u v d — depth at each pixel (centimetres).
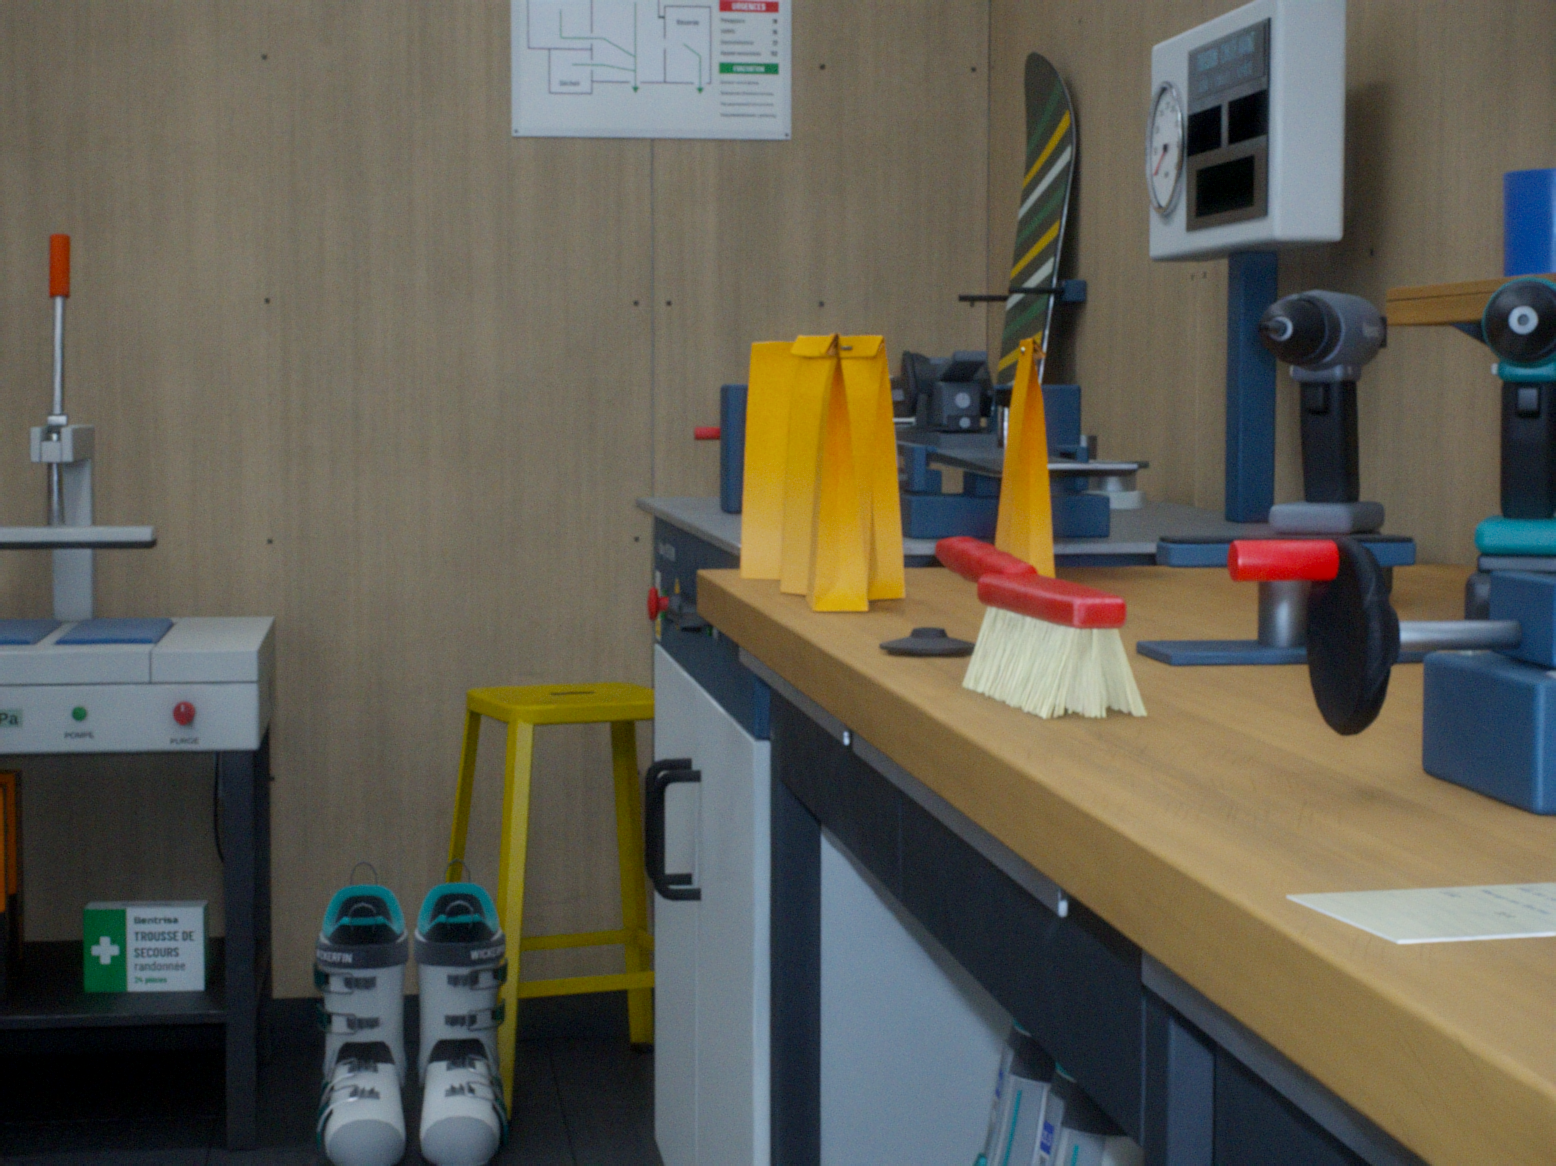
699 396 455.7
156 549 445.9
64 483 428.7
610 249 452.2
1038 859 116.3
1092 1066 132.2
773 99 453.6
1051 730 132.1
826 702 173.5
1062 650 137.2
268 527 448.0
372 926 383.1
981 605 207.6
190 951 403.1
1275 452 311.1
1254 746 126.4
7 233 439.6
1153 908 98.7
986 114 458.8
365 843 453.4
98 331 442.4
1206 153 291.8
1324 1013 80.5
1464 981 76.5
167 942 402.7
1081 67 397.3
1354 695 109.4
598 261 452.1
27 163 439.3
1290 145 270.0
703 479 456.7
